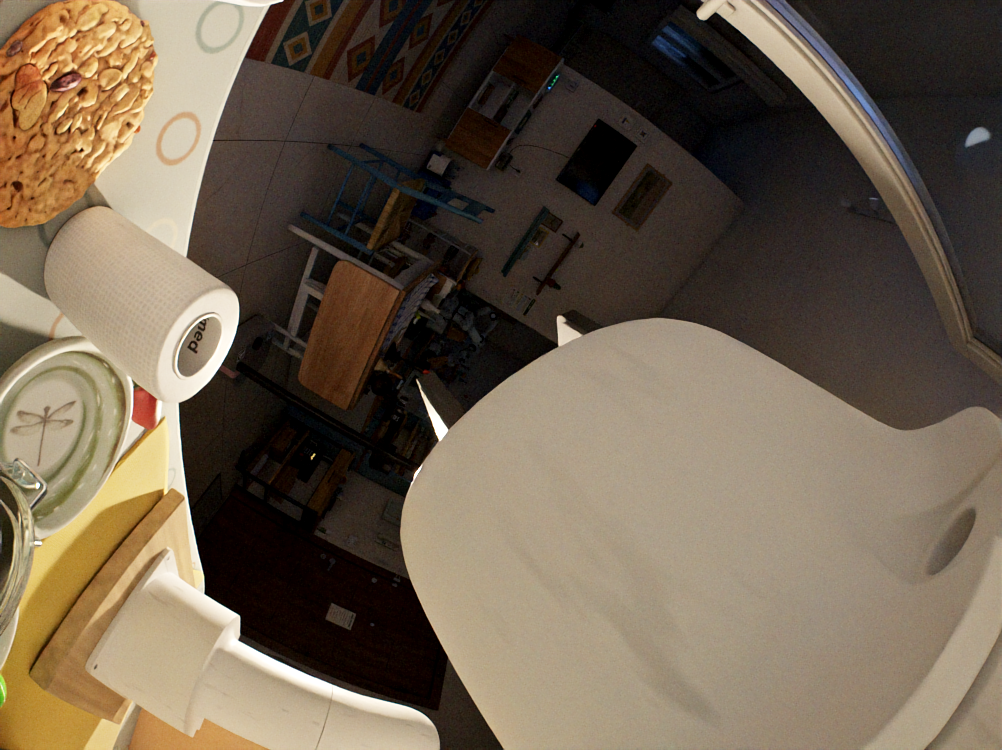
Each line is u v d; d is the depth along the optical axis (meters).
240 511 2.464
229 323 0.108
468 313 5.352
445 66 1.945
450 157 3.111
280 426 3.221
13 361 0.056
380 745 0.195
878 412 1.269
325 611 2.312
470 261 3.503
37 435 0.070
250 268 1.480
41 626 0.067
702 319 3.088
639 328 0.054
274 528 2.559
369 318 1.688
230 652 0.192
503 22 2.120
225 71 0.093
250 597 2.035
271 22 0.641
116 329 0.070
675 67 3.903
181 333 0.083
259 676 0.190
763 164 3.140
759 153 3.298
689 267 3.592
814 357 1.791
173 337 0.080
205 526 2.177
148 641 0.140
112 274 0.069
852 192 1.844
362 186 2.160
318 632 2.154
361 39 1.074
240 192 1.096
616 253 3.596
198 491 1.891
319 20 0.800
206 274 0.092
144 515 0.185
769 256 2.553
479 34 1.973
